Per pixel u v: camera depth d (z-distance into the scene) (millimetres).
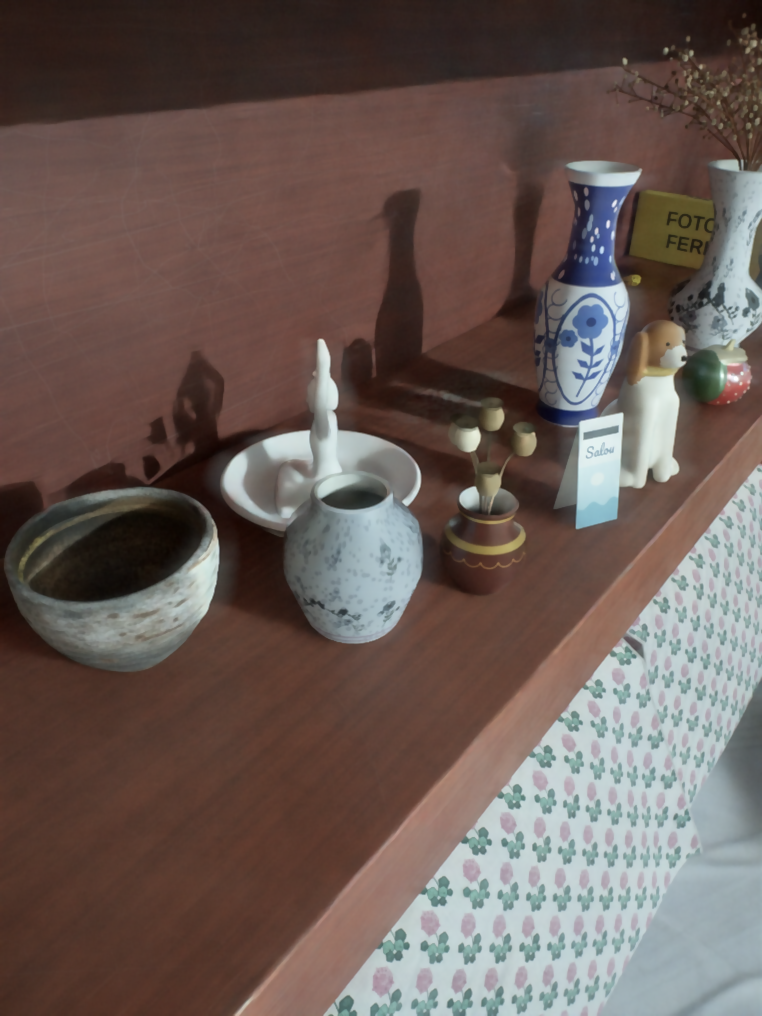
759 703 1549
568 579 431
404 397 634
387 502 357
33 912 270
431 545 458
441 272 699
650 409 488
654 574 519
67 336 432
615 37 804
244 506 474
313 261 565
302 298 569
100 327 446
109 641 326
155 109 427
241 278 517
